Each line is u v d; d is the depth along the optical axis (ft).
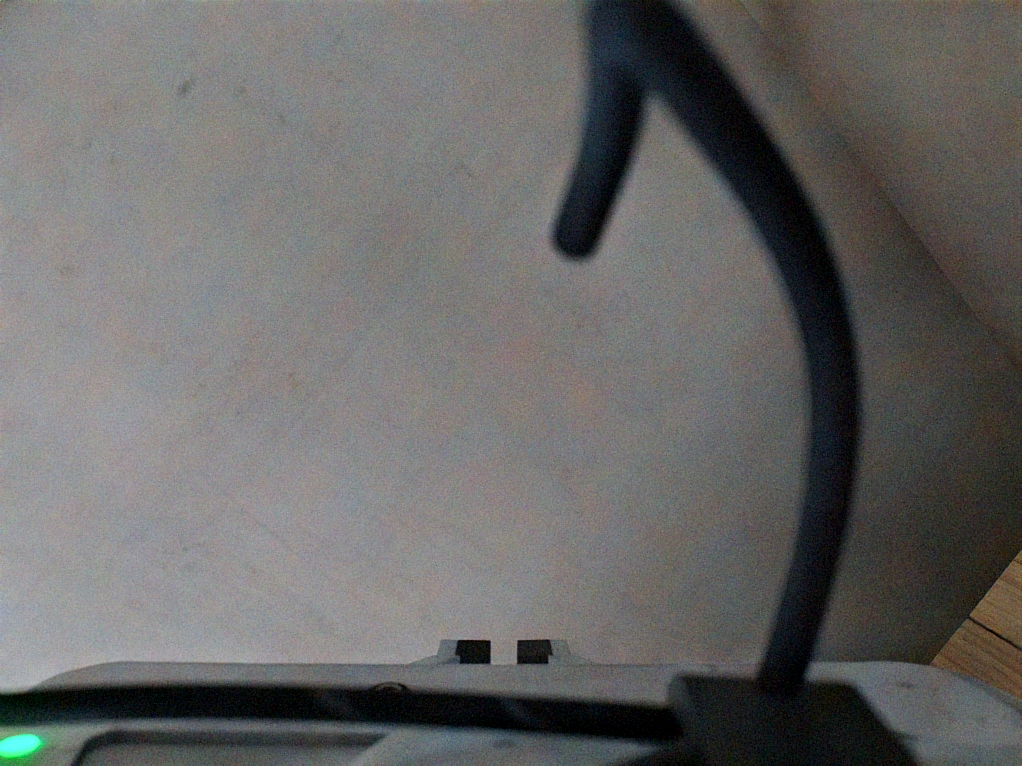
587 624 1.639
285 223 1.241
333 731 0.417
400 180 1.281
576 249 0.193
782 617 0.209
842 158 1.542
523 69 1.297
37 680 1.301
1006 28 1.033
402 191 1.287
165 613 1.343
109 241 1.166
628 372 1.512
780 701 0.207
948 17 1.086
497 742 0.417
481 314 1.386
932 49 1.160
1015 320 1.662
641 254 1.455
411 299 1.339
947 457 1.854
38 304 1.157
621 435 1.544
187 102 1.151
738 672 0.511
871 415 1.742
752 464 1.669
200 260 1.215
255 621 1.400
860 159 1.554
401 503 1.432
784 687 0.208
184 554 1.327
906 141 1.398
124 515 1.278
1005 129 1.196
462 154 1.302
